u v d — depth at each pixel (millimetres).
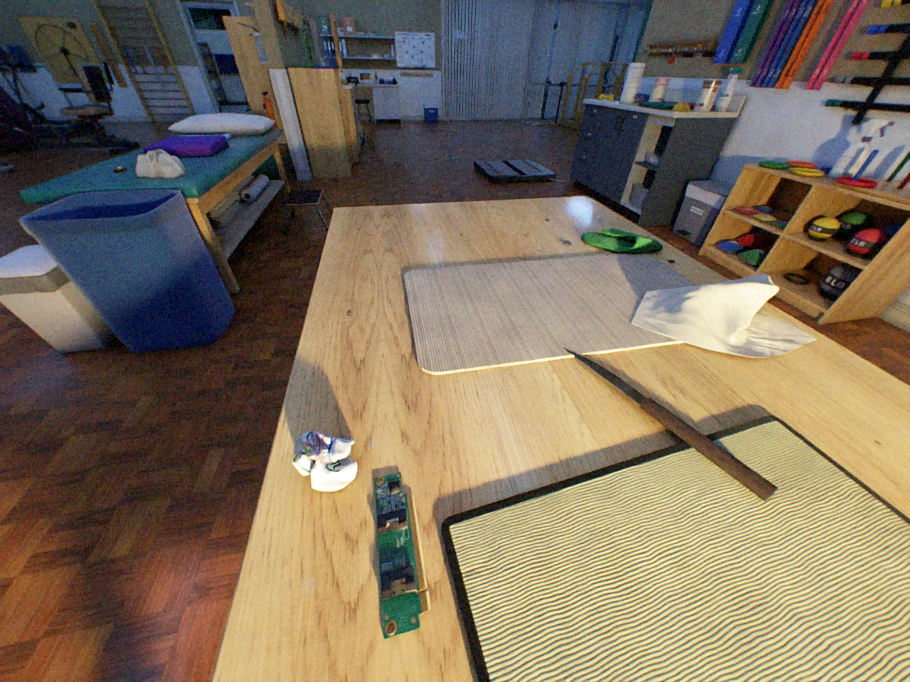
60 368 1444
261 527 268
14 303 1331
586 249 698
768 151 2297
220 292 1654
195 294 1457
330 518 274
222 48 10215
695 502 285
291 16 3448
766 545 260
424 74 7977
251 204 2584
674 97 2930
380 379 397
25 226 1148
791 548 258
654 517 275
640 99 3029
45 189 1434
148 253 1273
